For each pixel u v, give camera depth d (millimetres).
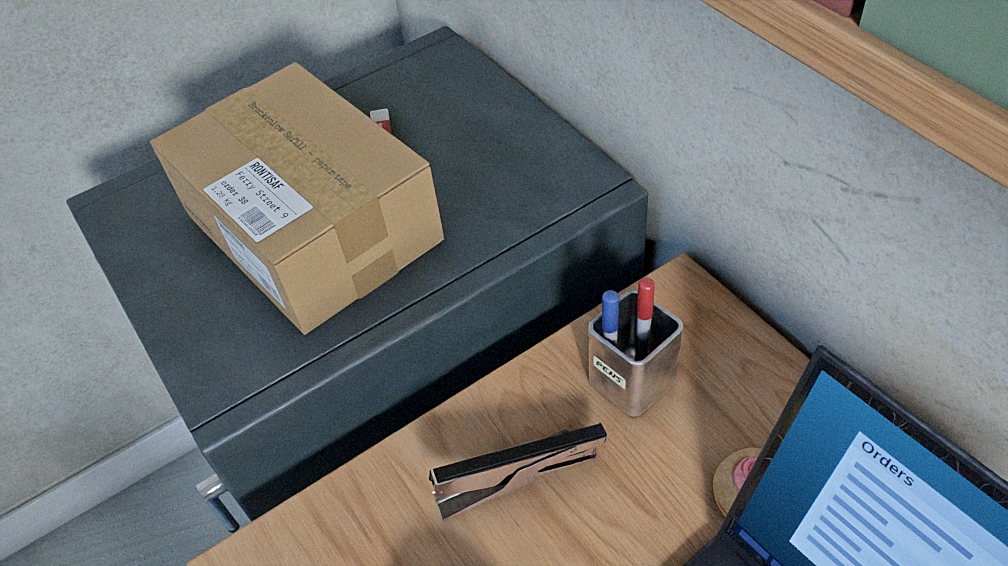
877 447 592
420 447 836
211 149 871
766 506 688
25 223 1221
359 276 859
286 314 861
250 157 859
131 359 1490
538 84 1098
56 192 1220
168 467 1690
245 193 826
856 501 620
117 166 1250
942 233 668
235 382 825
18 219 1212
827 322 845
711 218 923
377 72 1115
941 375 749
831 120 706
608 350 785
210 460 792
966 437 762
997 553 549
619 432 832
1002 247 628
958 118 286
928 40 289
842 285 799
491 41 1148
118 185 1012
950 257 674
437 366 915
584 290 997
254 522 798
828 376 604
